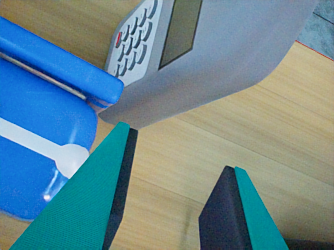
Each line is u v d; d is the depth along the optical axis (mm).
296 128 365
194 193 327
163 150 323
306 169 363
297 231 353
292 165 359
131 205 310
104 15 321
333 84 383
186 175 327
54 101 175
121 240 305
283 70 367
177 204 322
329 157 372
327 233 362
